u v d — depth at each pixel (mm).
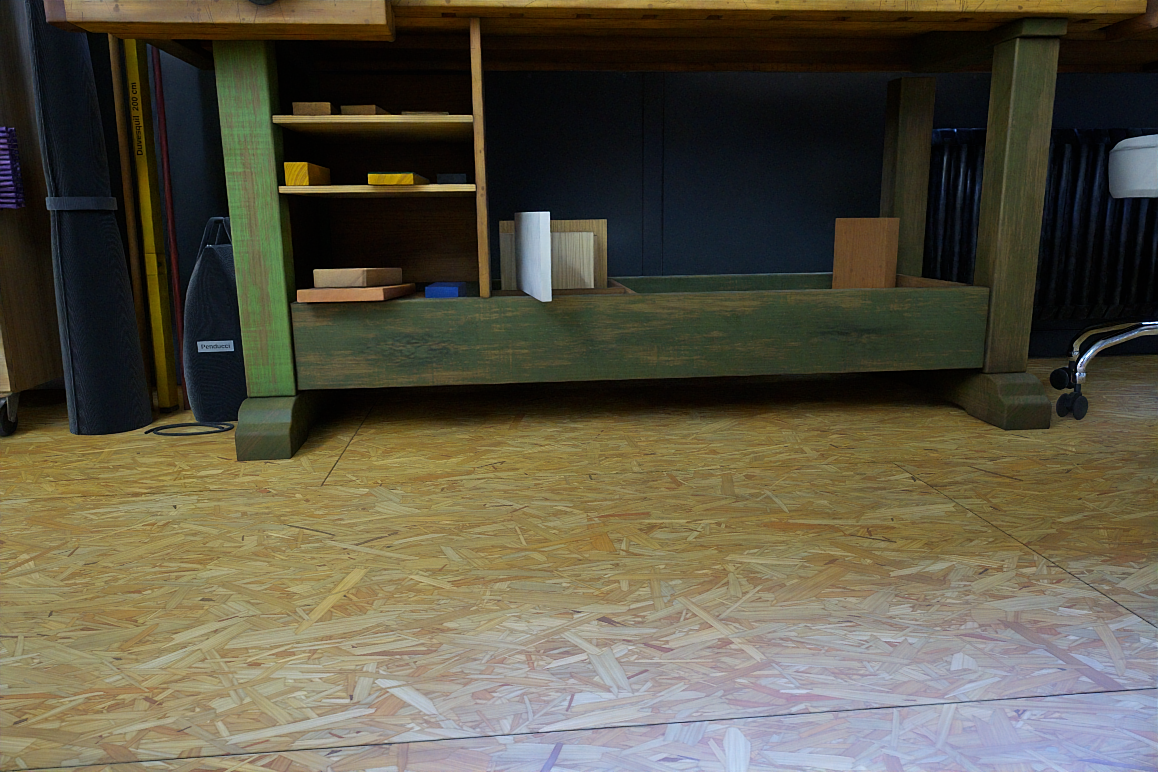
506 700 720
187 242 2044
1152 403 1778
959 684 735
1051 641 806
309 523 1144
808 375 2131
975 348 1630
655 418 1705
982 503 1187
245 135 1408
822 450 1461
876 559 1001
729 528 1105
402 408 1824
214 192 2026
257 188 1427
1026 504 1180
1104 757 635
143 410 1690
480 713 702
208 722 694
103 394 1622
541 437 1571
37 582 968
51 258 1745
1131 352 2371
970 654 784
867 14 1447
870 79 2150
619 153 2126
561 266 1755
